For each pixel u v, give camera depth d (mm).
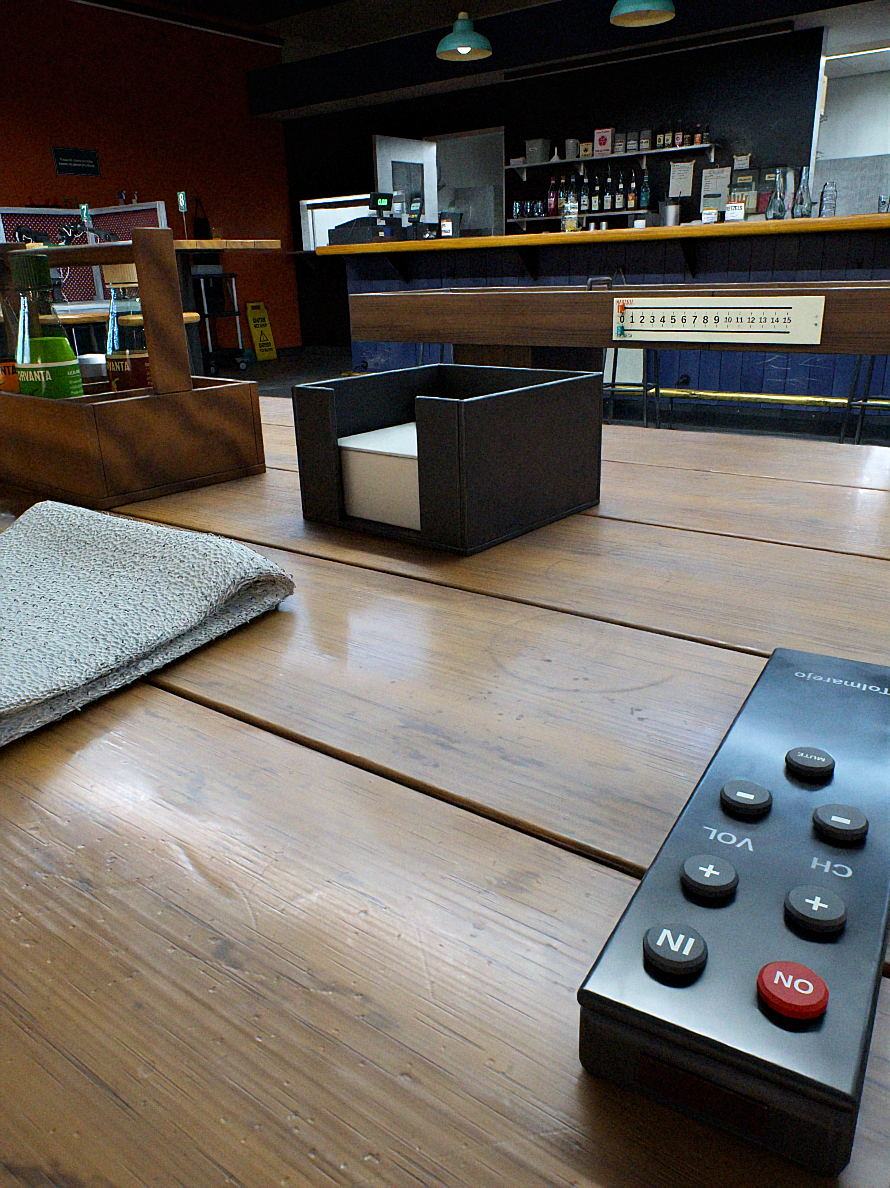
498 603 436
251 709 338
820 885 201
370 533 555
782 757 252
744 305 2403
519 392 511
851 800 231
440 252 5785
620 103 7357
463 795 279
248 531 572
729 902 196
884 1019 192
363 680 359
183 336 657
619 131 7430
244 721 335
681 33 6490
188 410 673
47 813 277
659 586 451
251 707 340
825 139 10610
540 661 371
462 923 224
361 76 8234
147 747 313
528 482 537
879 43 6433
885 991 199
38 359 684
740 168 6953
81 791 288
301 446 575
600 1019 174
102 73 7853
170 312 645
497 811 270
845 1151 155
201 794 284
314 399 553
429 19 9040
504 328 2877
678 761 293
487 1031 192
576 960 211
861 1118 170
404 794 280
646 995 172
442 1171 163
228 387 695
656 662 366
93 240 7025
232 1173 164
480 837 258
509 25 7245
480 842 255
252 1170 164
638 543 521
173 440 669
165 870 248
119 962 215
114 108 8000
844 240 4365
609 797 275
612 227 7711
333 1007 200
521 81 7810
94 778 295
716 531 539
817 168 10748
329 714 332
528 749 304
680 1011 168
